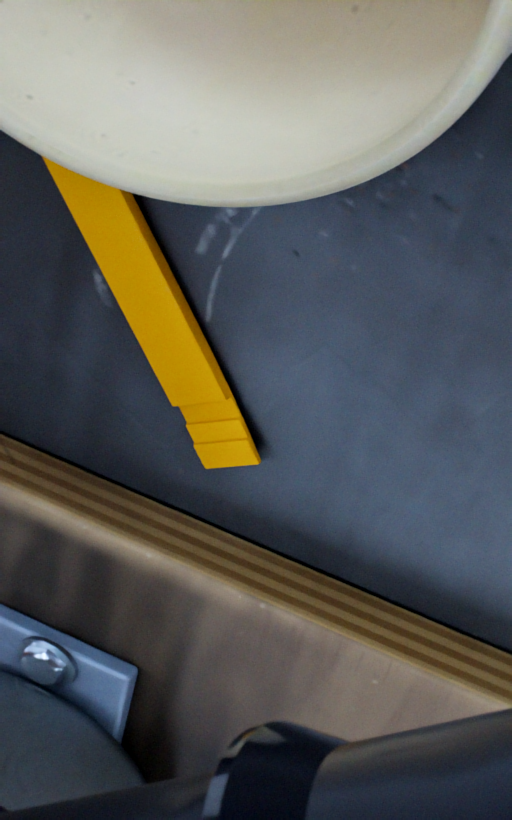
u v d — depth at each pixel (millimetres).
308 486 389
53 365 402
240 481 398
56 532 408
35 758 415
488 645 391
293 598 393
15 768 410
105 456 413
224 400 379
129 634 418
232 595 393
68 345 396
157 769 447
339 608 393
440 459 367
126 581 407
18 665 437
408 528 383
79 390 403
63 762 418
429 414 361
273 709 411
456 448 363
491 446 359
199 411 387
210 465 393
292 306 360
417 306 346
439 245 335
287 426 381
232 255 359
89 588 415
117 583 409
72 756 420
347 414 371
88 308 387
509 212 323
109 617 418
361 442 374
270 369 373
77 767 419
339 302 354
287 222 348
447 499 373
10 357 407
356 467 379
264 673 405
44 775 413
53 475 414
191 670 416
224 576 395
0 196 379
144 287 370
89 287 383
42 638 425
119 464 413
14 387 413
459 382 353
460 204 327
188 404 385
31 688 430
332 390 369
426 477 372
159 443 402
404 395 361
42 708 426
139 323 377
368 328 355
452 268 337
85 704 434
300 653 395
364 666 388
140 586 406
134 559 401
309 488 389
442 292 341
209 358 375
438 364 352
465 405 355
